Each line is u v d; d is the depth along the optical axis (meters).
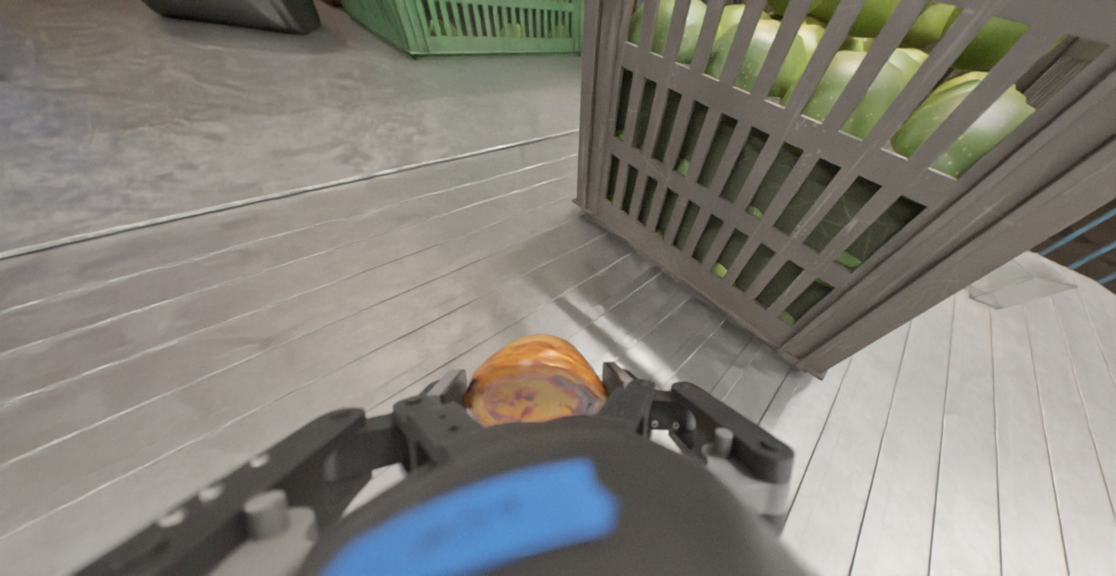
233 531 0.052
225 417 0.177
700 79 0.199
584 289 0.292
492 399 0.143
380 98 0.473
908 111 0.145
